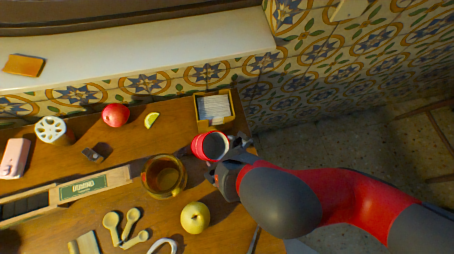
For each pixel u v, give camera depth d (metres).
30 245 0.654
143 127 0.779
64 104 0.778
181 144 0.764
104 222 0.667
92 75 0.637
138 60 0.659
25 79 0.623
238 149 0.516
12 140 0.718
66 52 0.657
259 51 0.699
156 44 0.680
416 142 1.611
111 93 0.781
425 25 0.869
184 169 0.673
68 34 0.678
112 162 0.736
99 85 0.729
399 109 1.692
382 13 0.741
